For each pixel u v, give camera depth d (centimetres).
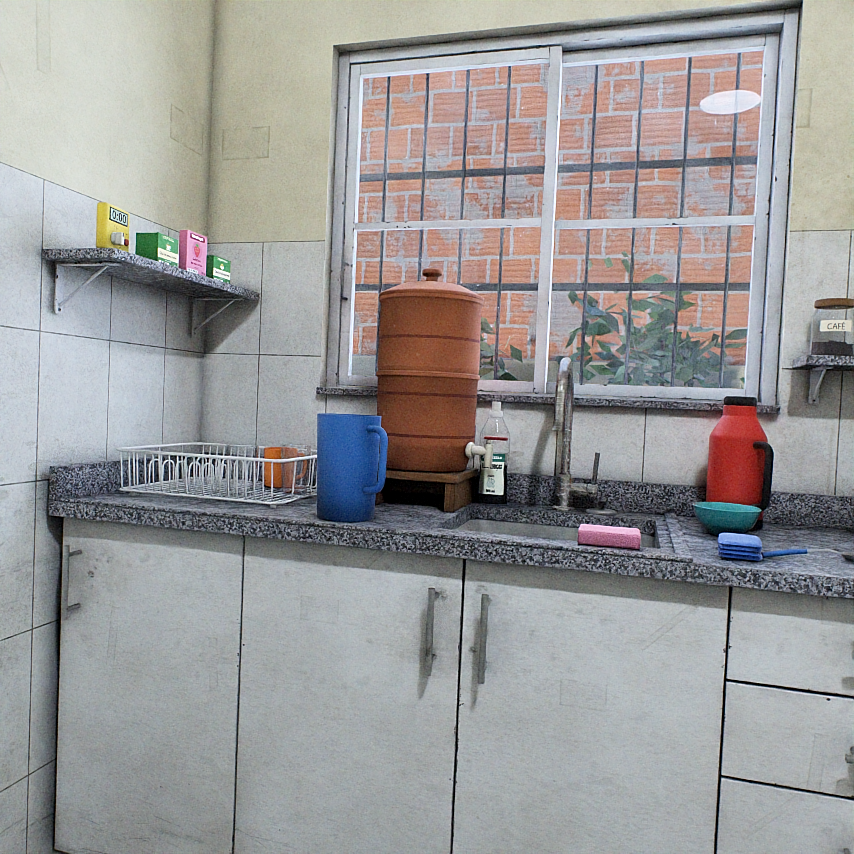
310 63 188.9
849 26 154.5
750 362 168.4
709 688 115.4
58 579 152.7
